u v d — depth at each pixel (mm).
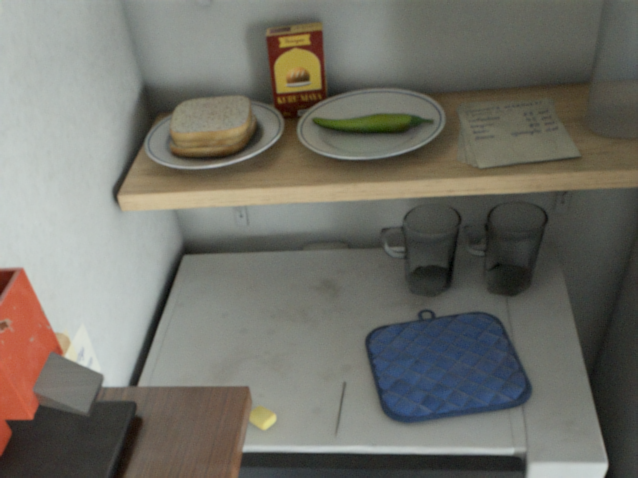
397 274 1023
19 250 665
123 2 903
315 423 849
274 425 855
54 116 728
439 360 878
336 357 922
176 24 917
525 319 926
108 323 874
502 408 821
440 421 827
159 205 866
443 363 874
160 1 898
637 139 804
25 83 670
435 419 830
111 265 880
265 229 1145
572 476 779
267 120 912
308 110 907
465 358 875
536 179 785
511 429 807
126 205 872
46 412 557
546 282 971
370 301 989
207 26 915
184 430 545
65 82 750
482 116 878
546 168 787
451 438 808
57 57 732
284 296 1021
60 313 749
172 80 974
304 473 825
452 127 875
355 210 1099
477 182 796
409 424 830
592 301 1182
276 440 839
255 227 1144
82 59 789
